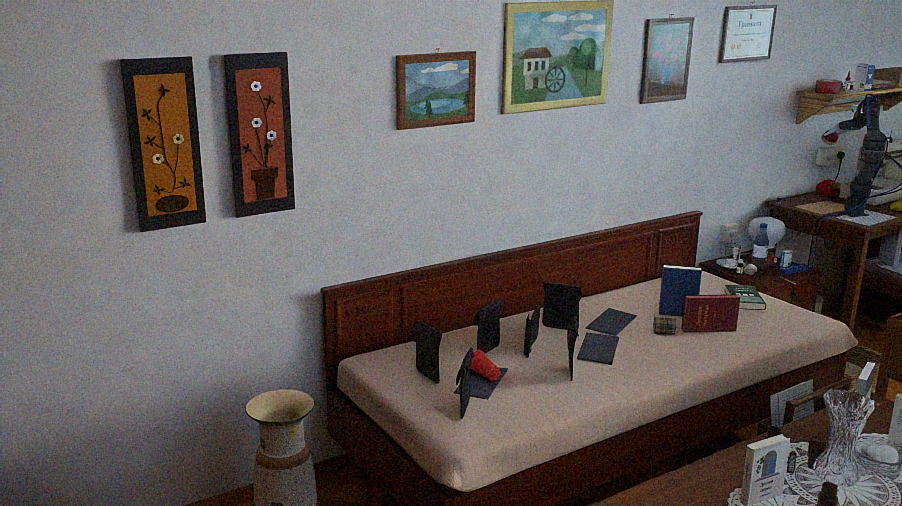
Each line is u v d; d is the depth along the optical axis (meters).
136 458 2.908
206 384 2.971
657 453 3.062
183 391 2.932
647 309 3.597
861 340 4.564
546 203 3.584
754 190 4.301
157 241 2.741
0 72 2.380
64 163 2.530
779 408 3.230
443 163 3.249
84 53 2.479
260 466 2.759
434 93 3.131
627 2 3.519
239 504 3.158
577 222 3.710
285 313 3.061
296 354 3.132
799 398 3.110
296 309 3.080
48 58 2.433
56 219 2.561
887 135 4.790
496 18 3.199
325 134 2.953
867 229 3.908
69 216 2.578
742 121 4.108
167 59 2.583
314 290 3.099
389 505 3.156
